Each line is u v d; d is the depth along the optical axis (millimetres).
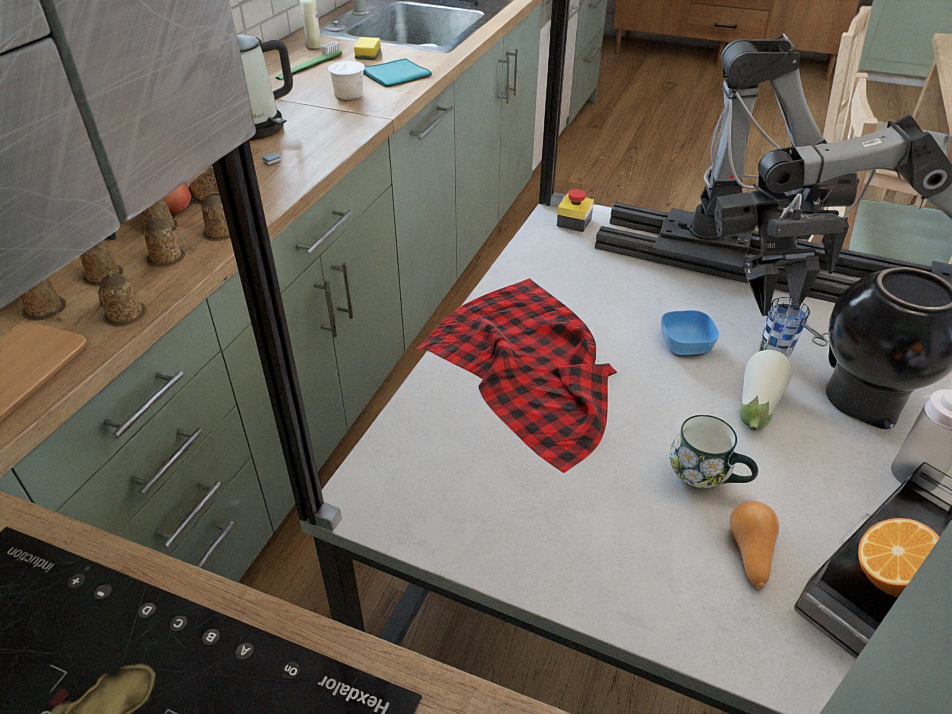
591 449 1228
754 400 1250
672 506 1143
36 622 857
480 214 2860
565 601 1019
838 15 4328
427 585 1101
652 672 971
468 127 2514
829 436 1255
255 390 1673
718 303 1540
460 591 1052
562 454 1221
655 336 1457
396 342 2382
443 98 2259
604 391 1335
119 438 1303
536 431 1261
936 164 1262
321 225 1767
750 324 1486
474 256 3099
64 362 1196
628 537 1099
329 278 1866
